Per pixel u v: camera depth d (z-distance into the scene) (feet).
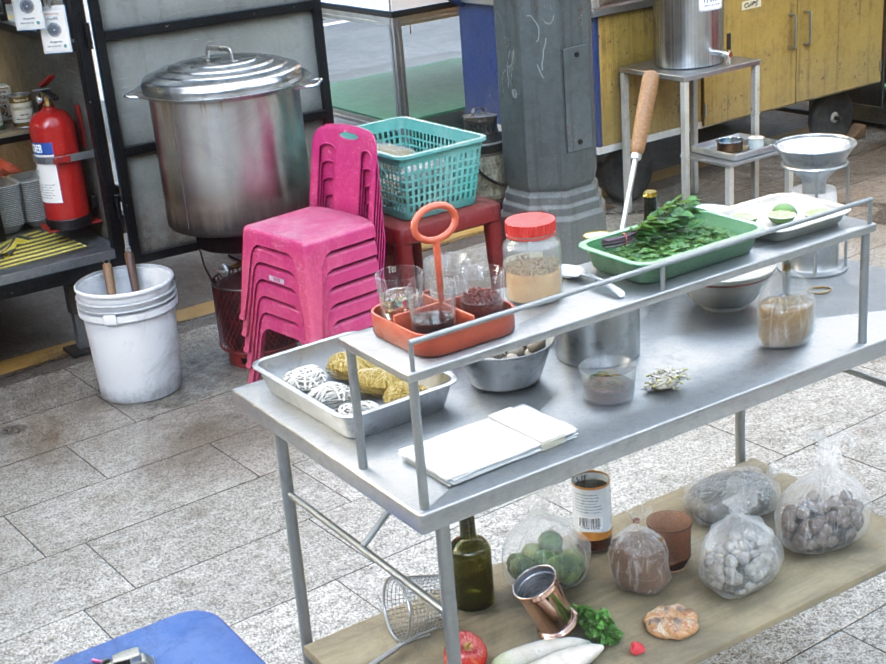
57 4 14.514
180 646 7.358
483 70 20.558
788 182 18.025
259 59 14.129
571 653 7.718
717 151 17.661
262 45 15.513
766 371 7.426
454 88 24.337
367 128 15.347
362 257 13.247
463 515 6.378
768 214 7.537
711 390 7.254
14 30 16.229
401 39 21.672
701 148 17.892
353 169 13.508
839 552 8.767
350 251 13.151
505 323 6.313
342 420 6.975
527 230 6.560
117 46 14.718
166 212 14.520
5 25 16.468
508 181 14.841
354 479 6.735
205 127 13.674
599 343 7.585
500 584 8.723
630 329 7.625
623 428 6.912
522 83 14.211
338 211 13.726
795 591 8.393
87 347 15.802
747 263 7.008
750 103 19.989
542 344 7.344
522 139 14.451
